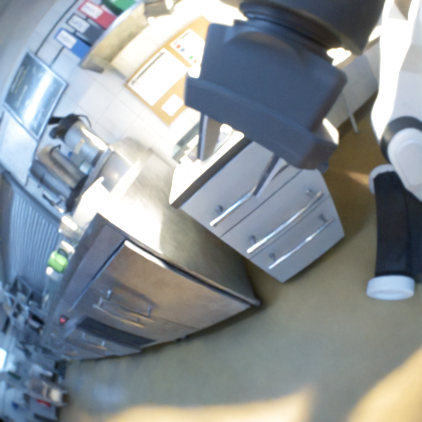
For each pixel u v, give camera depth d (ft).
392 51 0.450
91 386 4.013
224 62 0.259
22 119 2.196
